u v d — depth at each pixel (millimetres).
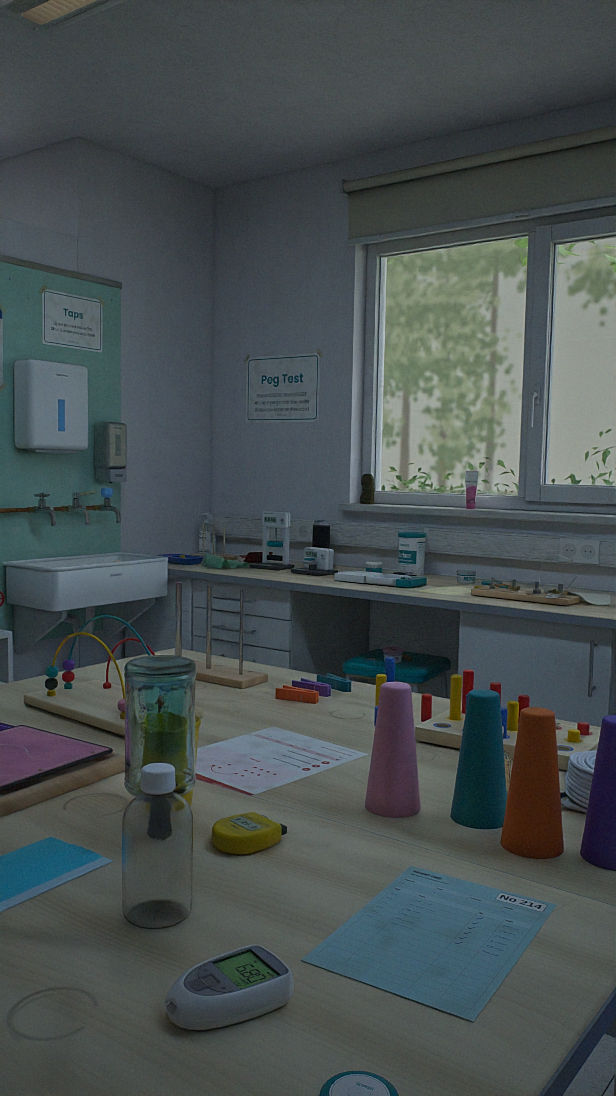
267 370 4079
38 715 1642
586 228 3247
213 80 3025
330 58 2847
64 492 3596
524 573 3403
